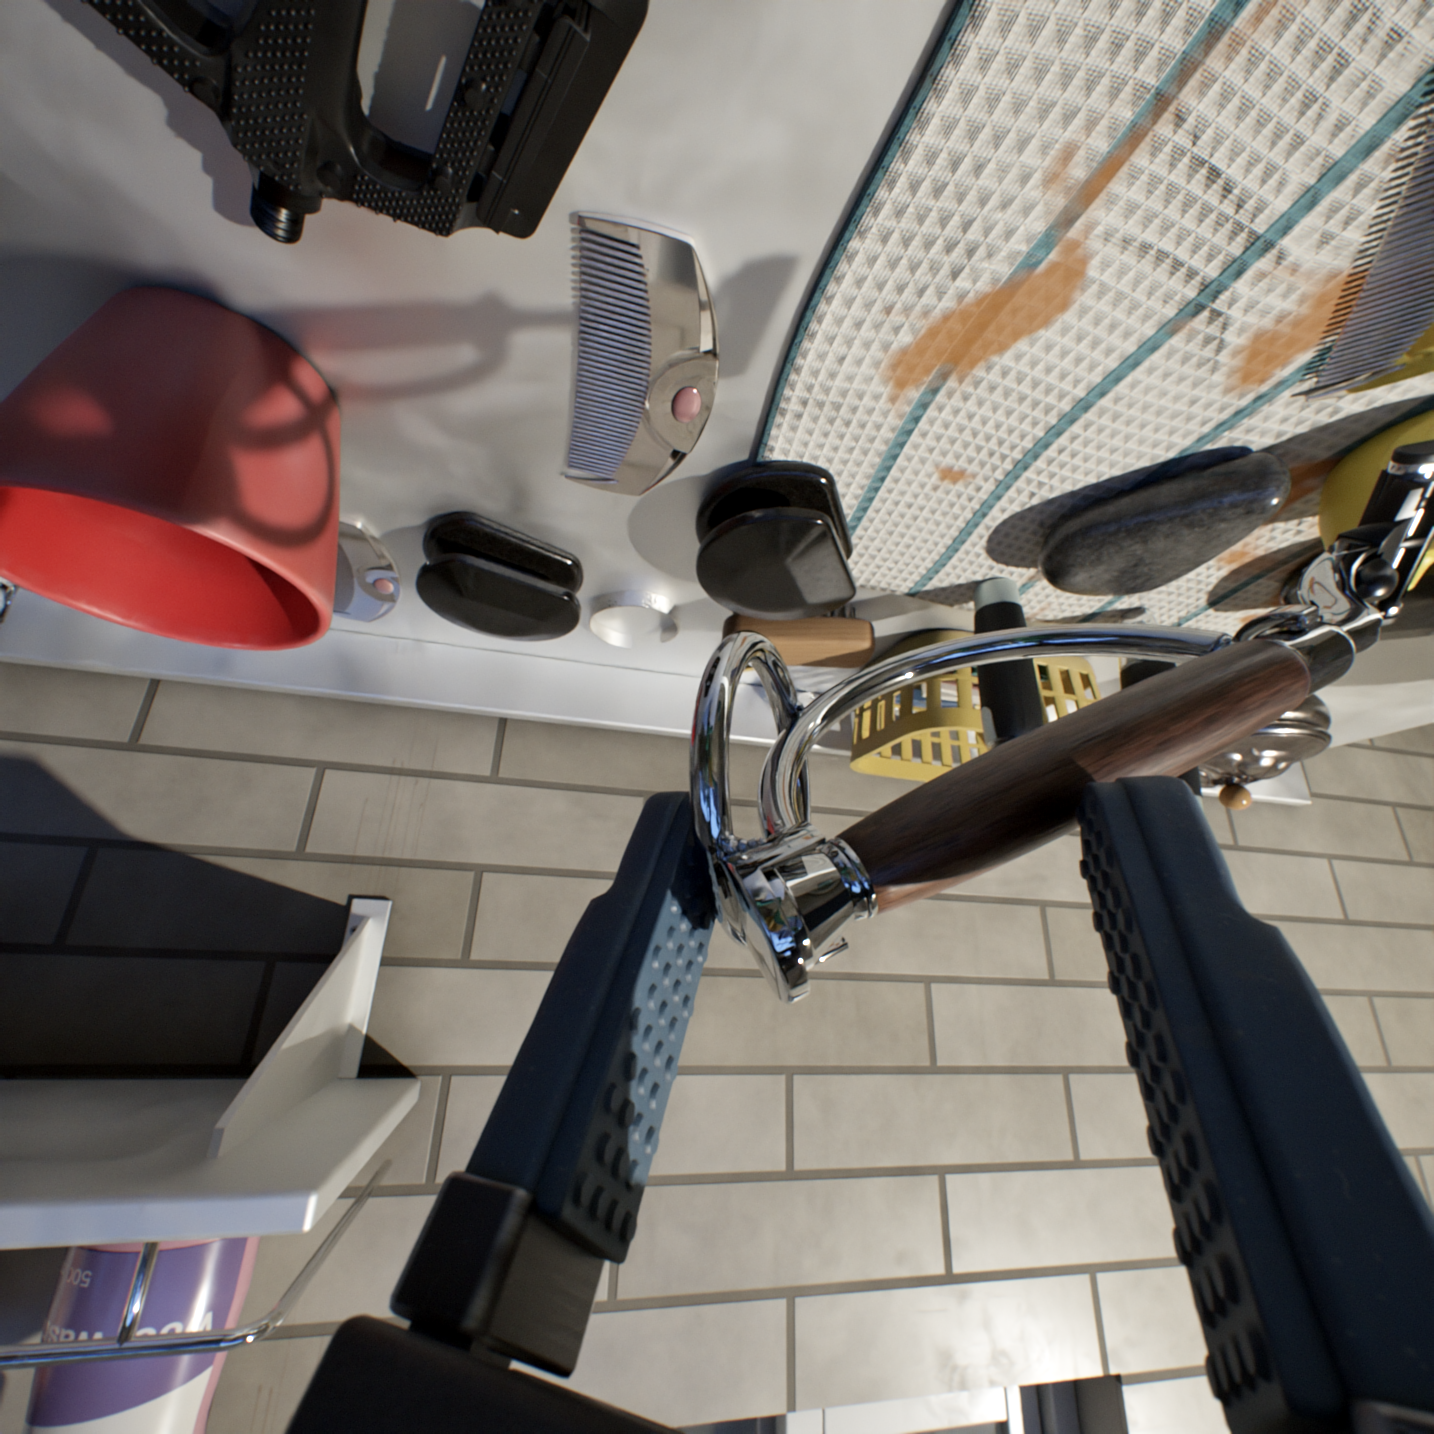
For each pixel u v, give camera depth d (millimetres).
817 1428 428
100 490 173
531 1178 60
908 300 206
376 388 251
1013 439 261
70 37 155
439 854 435
